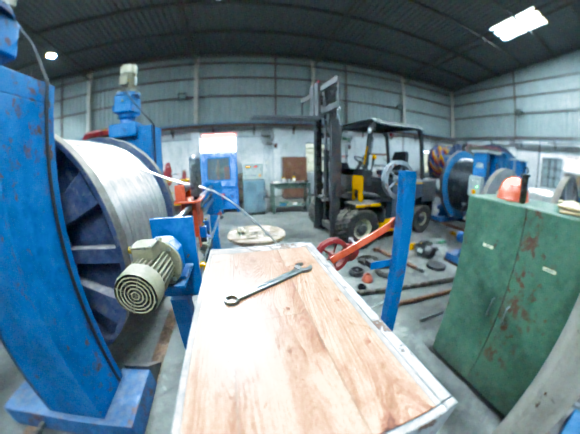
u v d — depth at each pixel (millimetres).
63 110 6224
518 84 6212
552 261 644
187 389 213
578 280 516
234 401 205
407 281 2518
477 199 1080
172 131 7305
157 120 7436
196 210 1257
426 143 9997
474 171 2594
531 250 755
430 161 8775
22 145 520
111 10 3654
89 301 1016
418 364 246
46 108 612
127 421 746
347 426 173
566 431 478
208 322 344
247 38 6415
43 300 589
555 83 4694
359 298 419
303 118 3483
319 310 381
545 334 625
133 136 1947
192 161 1192
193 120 7752
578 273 520
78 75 6077
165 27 5058
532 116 5975
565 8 2486
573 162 4511
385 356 265
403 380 221
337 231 3725
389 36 6139
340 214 3722
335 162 3602
